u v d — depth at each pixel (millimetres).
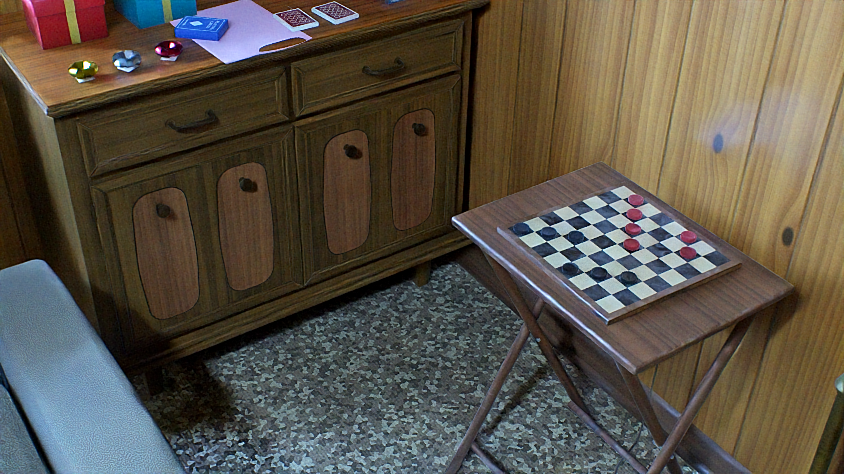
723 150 1871
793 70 1683
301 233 2314
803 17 1634
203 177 2086
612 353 1540
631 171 2105
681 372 2177
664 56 1921
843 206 1686
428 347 2513
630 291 1635
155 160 2016
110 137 1917
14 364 1561
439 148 2439
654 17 1910
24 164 2286
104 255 2042
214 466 2185
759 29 1714
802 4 1627
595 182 1925
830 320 1787
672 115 1953
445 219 2576
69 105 1814
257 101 2068
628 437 2280
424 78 2290
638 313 1608
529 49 2262
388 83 2238
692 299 1640
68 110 1816
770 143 1773
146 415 1437
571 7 2099
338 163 2276
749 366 1996
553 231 1758
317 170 2253
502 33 2328
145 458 1370
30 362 1535
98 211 1976
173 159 2025
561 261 1697
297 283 2386
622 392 2362
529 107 2332
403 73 2255
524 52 2281
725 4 1758
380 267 2515
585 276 1665
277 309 2380
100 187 1952
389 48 2193
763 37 1713
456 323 2590
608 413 2340
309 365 2451
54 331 1598
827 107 1650
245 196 2171
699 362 2118
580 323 1589
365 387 2393
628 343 1549
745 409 2045
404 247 2536
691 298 1642
